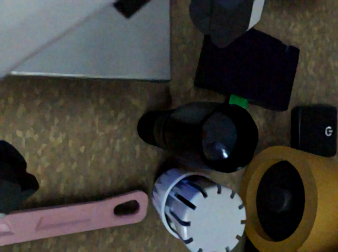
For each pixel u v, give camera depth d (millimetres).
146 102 270
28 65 195
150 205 276
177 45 280
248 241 318
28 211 223
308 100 342
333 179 238
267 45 291
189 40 284
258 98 290
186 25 282
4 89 228
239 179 311
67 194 248
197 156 142
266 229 279
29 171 237
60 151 245
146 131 233
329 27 350
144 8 222
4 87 228
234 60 278
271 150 281
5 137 230
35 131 237
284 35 326
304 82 339
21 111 233
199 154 139
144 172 272
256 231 275
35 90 236
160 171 278
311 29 340
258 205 297
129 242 269
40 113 238
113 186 262
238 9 77
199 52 288
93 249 258
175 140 159
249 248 319
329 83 353
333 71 355
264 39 290
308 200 229
